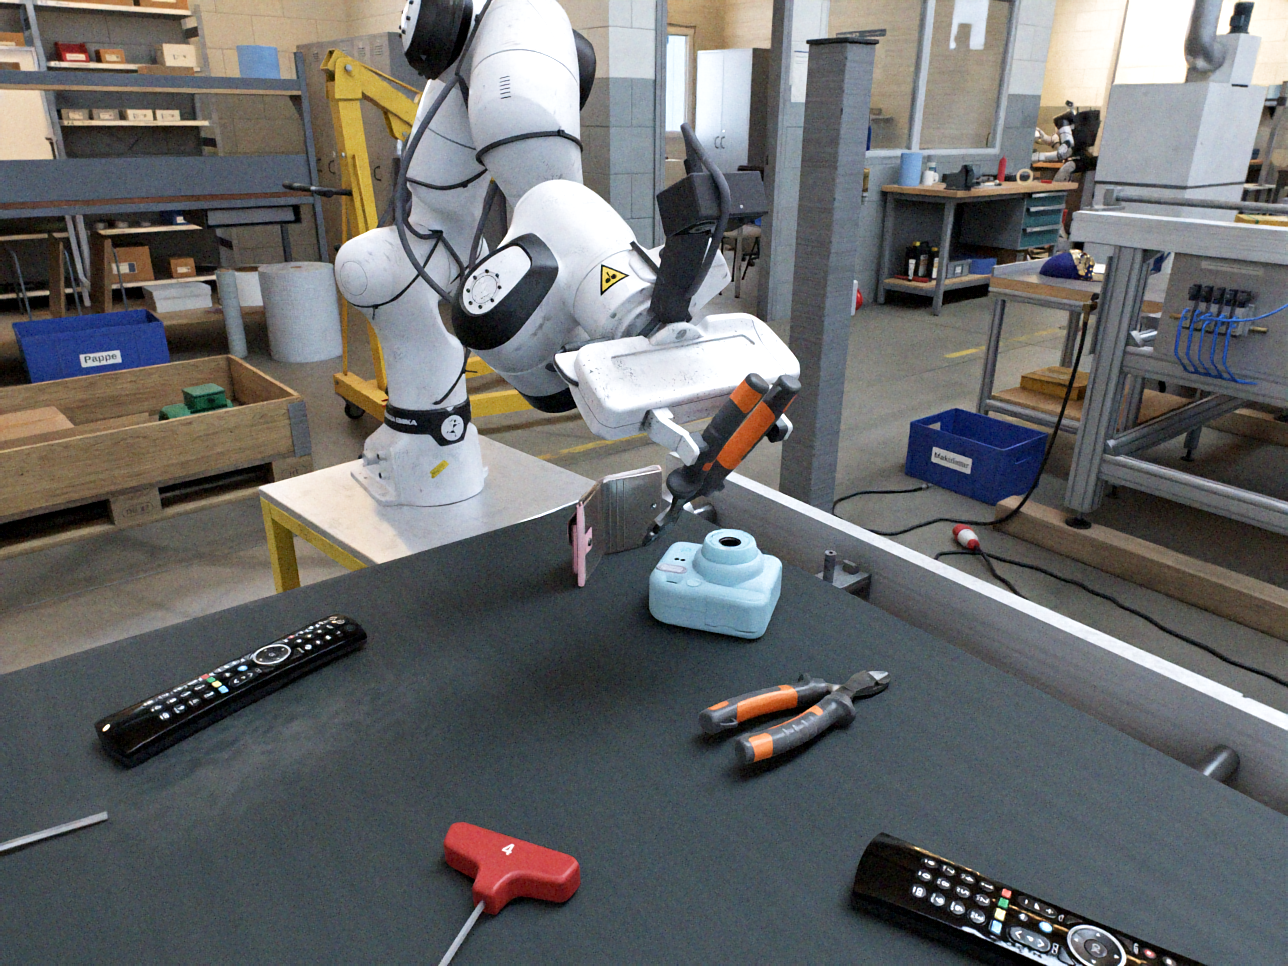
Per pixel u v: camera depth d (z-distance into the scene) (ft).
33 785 2.164
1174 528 10.145
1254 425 12.978
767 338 2.496
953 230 23.502
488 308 2.478
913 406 14.333
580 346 2.303
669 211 2.117
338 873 1.923
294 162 16.795
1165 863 1.970
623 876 1.922
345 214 11.823
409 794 2.147
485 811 2.097
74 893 1.867
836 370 8.924
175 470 10.005
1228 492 8.158
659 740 2.341
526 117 2.757
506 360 2.575
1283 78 36.385
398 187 2.918
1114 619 8.283
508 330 2.483
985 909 1.763
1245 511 8.081
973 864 1.963
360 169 11.322
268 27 22.943
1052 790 2.181
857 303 9.027
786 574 3.197
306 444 10.912
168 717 2.301
